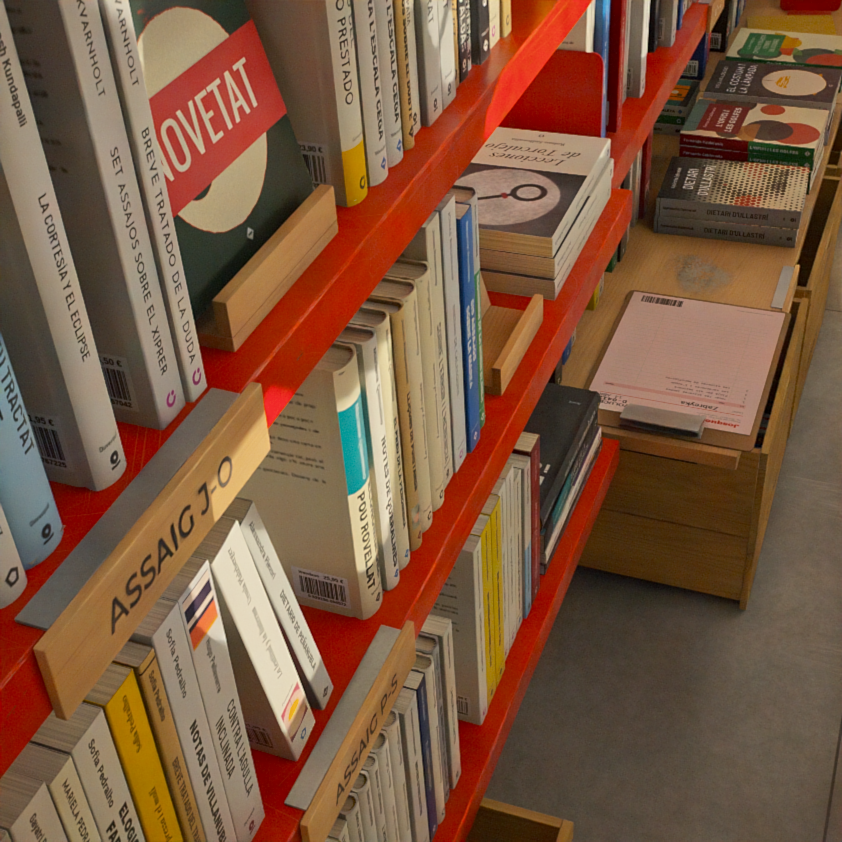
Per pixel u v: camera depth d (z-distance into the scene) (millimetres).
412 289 815
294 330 611
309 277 646
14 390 455
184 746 628
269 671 708
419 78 763
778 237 1867
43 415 504
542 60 925
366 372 769
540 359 1096
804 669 1828
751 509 1786
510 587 1235
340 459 776
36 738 541
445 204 847
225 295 584
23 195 439
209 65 604
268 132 647
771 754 1715
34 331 476
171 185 575
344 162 688
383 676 820
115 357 534
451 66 798
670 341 1692
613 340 1702
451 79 802
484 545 1101
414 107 764
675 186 1918
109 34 463
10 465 460
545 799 1678
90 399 497
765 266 1835
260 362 588
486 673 1194
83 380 491
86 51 453
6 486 462
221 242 608
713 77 2183
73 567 483
